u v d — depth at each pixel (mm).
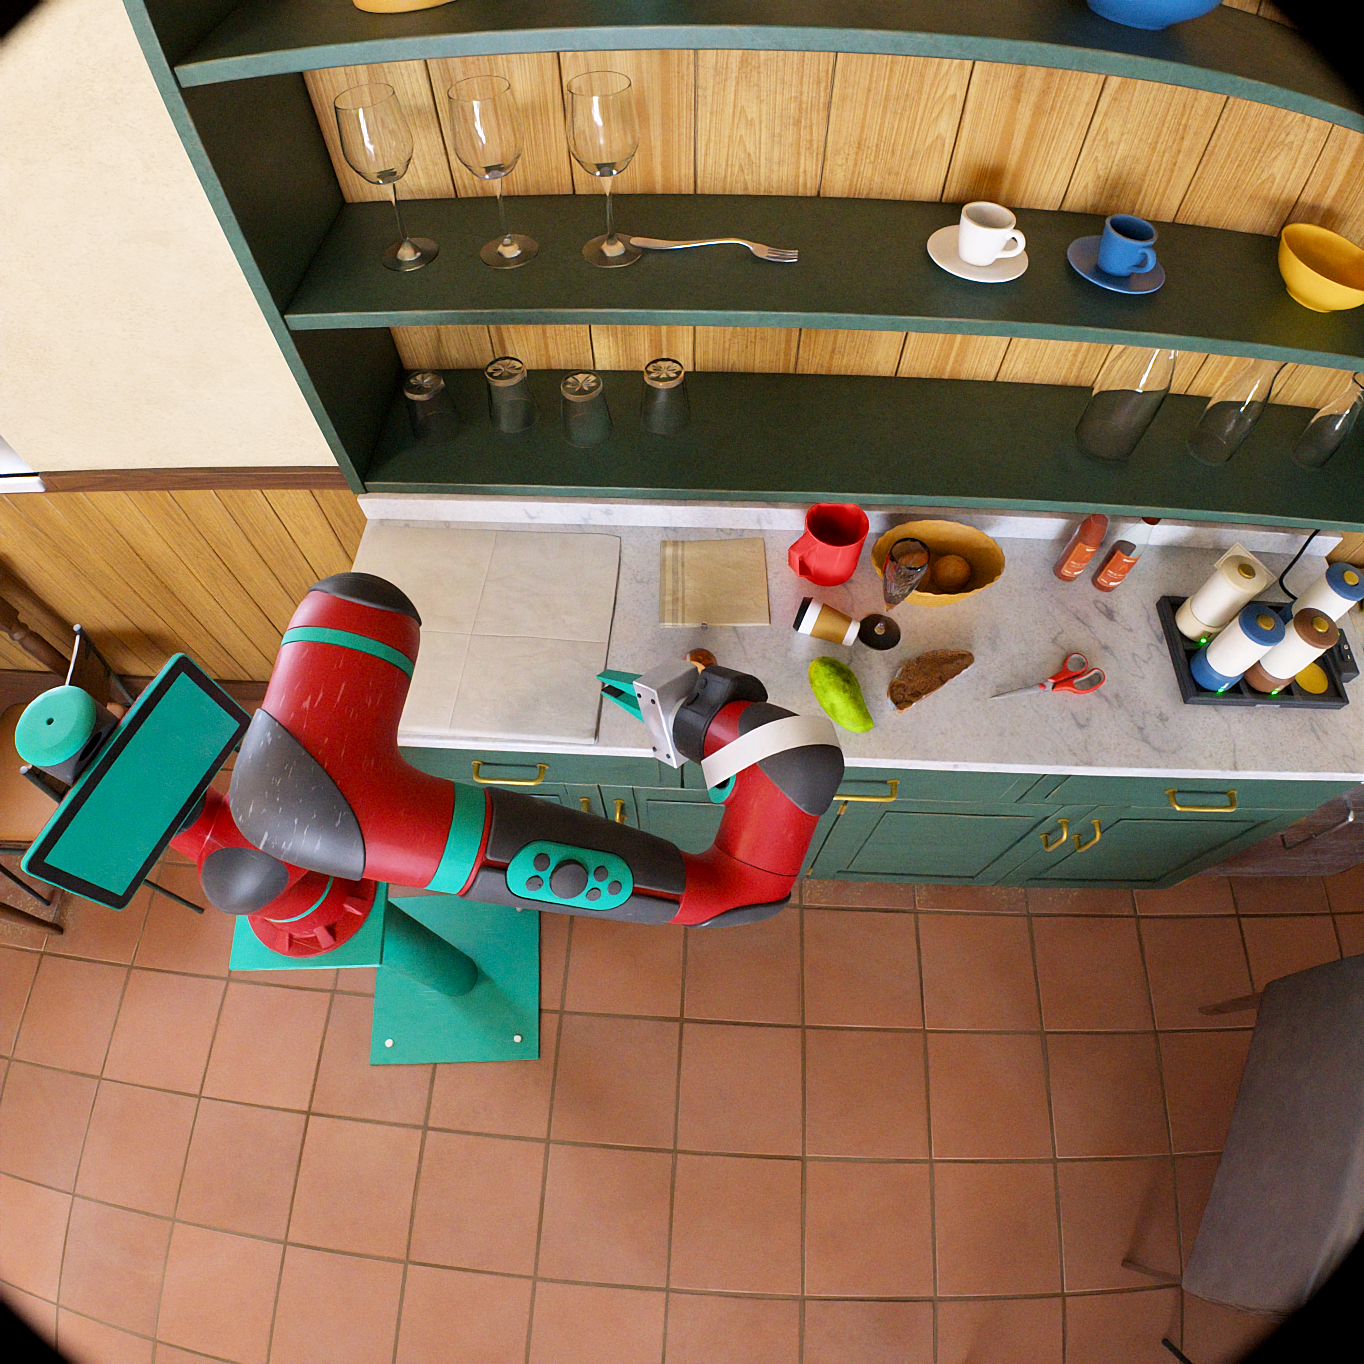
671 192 982
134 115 902
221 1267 1653
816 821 725
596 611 1426
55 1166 1753
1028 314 843
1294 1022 1441
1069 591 1422
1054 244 913
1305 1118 1259
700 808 1593
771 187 967
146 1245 1670
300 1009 1958
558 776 1465
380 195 999
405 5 644
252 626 2044
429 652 1393
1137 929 1987
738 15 613
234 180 759
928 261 895
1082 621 1389
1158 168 885
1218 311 848
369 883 1201
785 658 1370
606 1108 1831
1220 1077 1788
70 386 1323
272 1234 1694
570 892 623
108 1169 1756
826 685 1279
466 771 1472
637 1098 1840
